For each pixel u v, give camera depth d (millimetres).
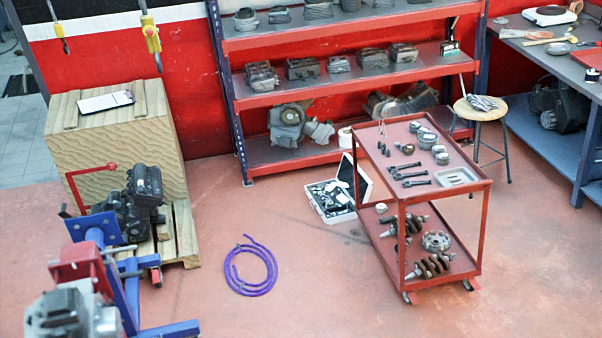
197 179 4485
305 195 4207
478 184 2765
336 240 3776
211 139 4650
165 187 4032
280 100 4021
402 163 3119
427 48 4447
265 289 3436
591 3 4335
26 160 4907
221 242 3848
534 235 3674
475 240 3676
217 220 4045
